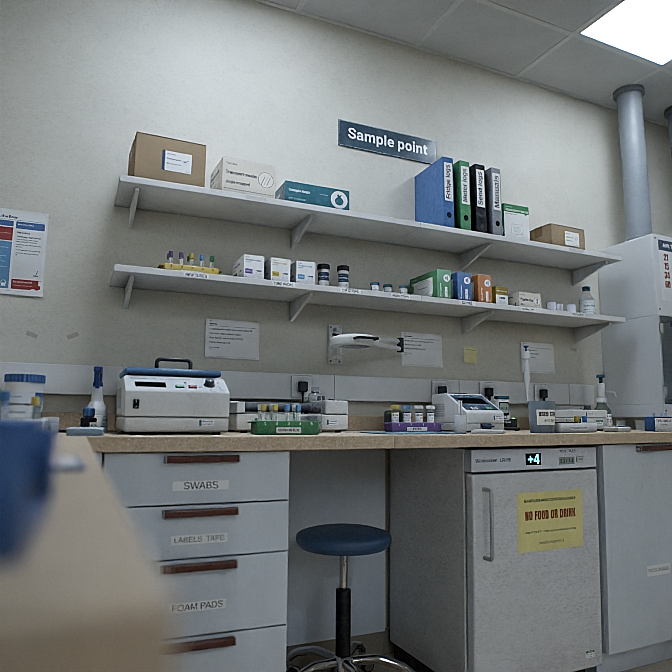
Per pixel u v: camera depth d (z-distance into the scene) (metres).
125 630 0.158
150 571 0.198
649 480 2.256
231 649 1.554
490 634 1.889
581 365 2.972
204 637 1.530
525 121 3.010
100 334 2.067
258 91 2.420
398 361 2.542
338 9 2.516
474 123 2.869
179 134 2.264
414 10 2.517
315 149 2.497
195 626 1.524
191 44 2.325
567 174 3.089
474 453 1.945
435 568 2.085
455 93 2.843
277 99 2.451
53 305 2.015
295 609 2.205
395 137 2.661
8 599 0.164
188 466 1.565
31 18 2.087
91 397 1.854
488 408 2.258
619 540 2.158
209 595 1.548
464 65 2.888
